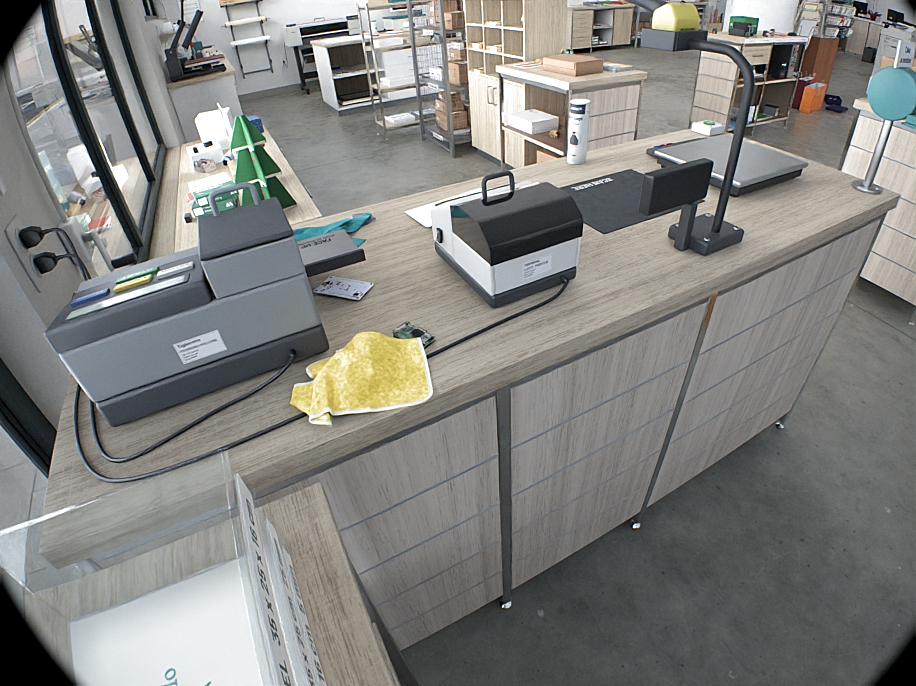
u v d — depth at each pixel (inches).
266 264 23.58
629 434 40.83
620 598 50.05
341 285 34.14
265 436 23.66
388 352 26.39
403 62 228.92
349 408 24.03
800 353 53.11
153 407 24.52
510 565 43.90
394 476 28.19
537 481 37.31
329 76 220.58
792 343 49.81
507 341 28.59
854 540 51.95
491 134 153.28
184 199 105.03
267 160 87.90
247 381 26.99
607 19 362.81
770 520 55.59
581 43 355.23
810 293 45.04
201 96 163.78
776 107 180.85
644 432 42.25
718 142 51.18
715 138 52.37
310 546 20.07
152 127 137.97
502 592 47.10
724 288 34.31
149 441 23.60
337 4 286.41
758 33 165.26
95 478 21.71
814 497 57.34
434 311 31.48
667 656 44.78
